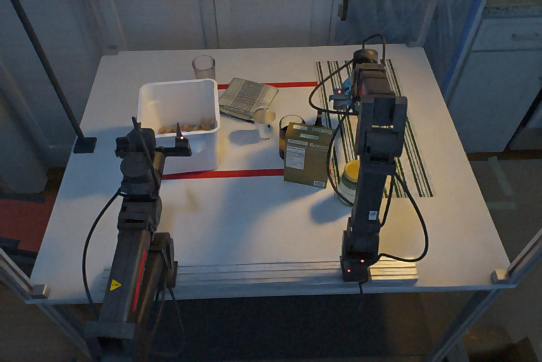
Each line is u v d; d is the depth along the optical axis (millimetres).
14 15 1808
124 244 873
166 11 1806
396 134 875
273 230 1228
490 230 1223
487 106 2281
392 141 872
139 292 857
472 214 1255
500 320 1986
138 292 853
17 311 2037
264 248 1194
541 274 2118
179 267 1144
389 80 1607
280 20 1847
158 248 1004
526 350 1573
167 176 1350
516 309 2016
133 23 1844
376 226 993
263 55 1709
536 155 2568
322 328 1735
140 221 906
